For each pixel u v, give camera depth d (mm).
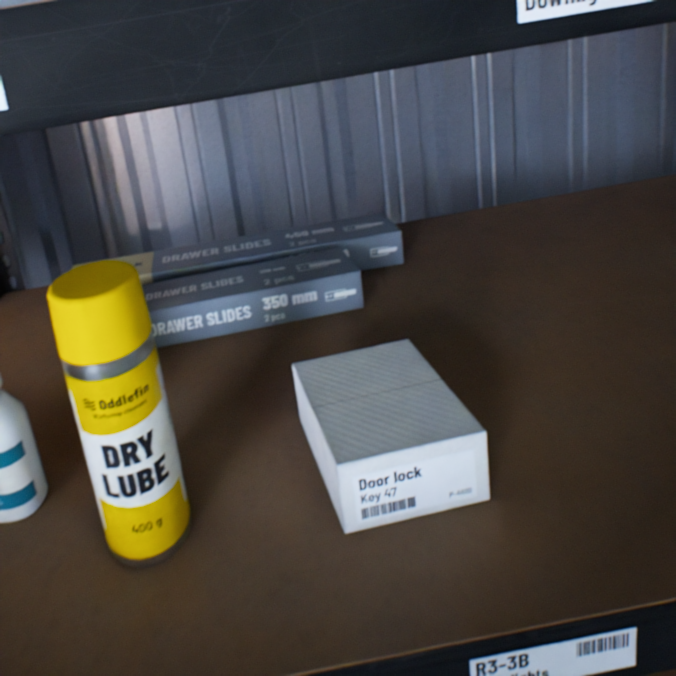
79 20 224
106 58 228
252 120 1154
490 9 234
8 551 424
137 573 390
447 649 317
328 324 650
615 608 322
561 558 354
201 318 656
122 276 371
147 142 1168
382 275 742
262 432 501
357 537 389
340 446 395
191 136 1154
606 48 1170
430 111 1203
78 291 359
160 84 232
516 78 1199
